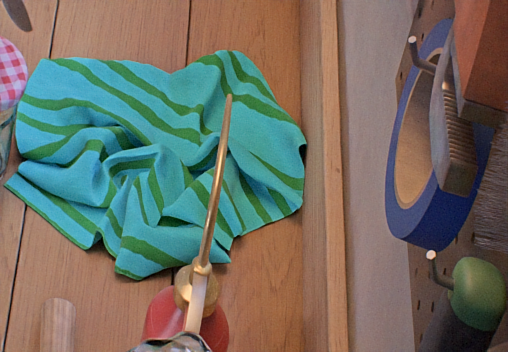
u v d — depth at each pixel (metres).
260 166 1.476
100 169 1.424
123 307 1.351
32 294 1.333
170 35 1.611
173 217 1.434
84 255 1.379
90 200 1.404
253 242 1.446
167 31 1.614
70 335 1.286
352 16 1.516
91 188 1.408
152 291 1.372
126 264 1.365
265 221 1.465
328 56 1.504
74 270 1.364
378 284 1.230
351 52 1.494
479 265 0.754
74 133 1.430
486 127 0.839
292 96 1.599
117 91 1.523
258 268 1.426
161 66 1.575
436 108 0.814
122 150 1.472
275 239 1.456
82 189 1.401
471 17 0.755
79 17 1.591
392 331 1.159
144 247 1.368
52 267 1.360
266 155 1.526
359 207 1.348
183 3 1.651
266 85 1.578
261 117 1.550
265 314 1.391
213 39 1.625
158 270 1.379
